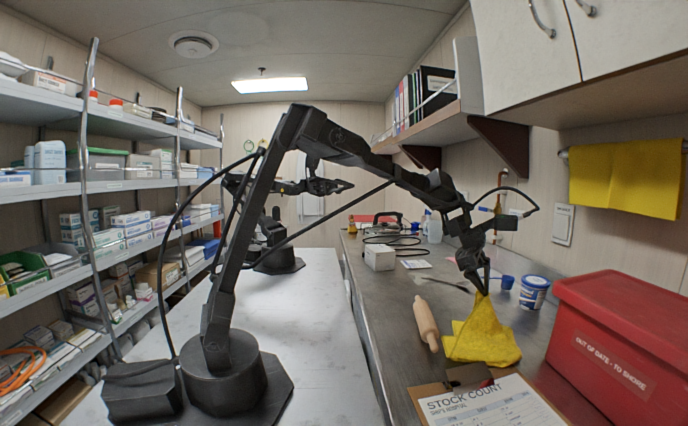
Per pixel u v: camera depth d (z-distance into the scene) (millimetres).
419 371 384
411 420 279
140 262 1534
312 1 992
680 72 104
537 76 337
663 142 194
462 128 850
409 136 1104
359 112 2723
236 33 1237
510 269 754
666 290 195
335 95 2523
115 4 697
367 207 2875
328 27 1240
